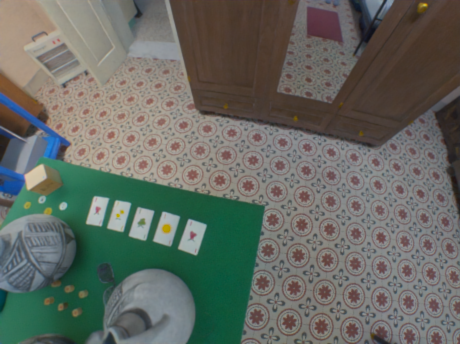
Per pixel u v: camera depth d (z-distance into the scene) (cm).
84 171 56.1
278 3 69.2
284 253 117.0
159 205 52.6
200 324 41.4
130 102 162.7
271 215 126.4
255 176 136.8
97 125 152.9
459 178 126.0
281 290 108.4
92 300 42.3
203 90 126.0
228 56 98.0
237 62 100.6
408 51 72.6
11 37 137.9
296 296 107.0
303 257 116.0
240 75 108.7
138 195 53.5
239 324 41.6
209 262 47.1
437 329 97.3
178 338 30.0
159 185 54.8
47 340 31.2
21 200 51.8
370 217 125.9
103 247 47.6
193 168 138.5
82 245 47.5
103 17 144.4
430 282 108.2
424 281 108.6
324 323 100.8
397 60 77.7
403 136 153.9
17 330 38.5
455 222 124.0
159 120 154.7
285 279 110.9
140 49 193.5
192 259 47.3
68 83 174.1
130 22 206.7
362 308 103.5
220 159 141.5
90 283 43.9
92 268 45.3
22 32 144.7
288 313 103.3
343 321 101.0
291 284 109.8
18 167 109.7
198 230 50.1
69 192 53.3
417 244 118.1
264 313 103.3
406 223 124.0
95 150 143.4
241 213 52.2
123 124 153.2
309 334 98.6
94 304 42.0
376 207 128.7
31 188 47.1
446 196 132.3
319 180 136.3
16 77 149.6
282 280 110.7
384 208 128.4
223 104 135.6
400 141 151.7
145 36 203.6
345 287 108.6
